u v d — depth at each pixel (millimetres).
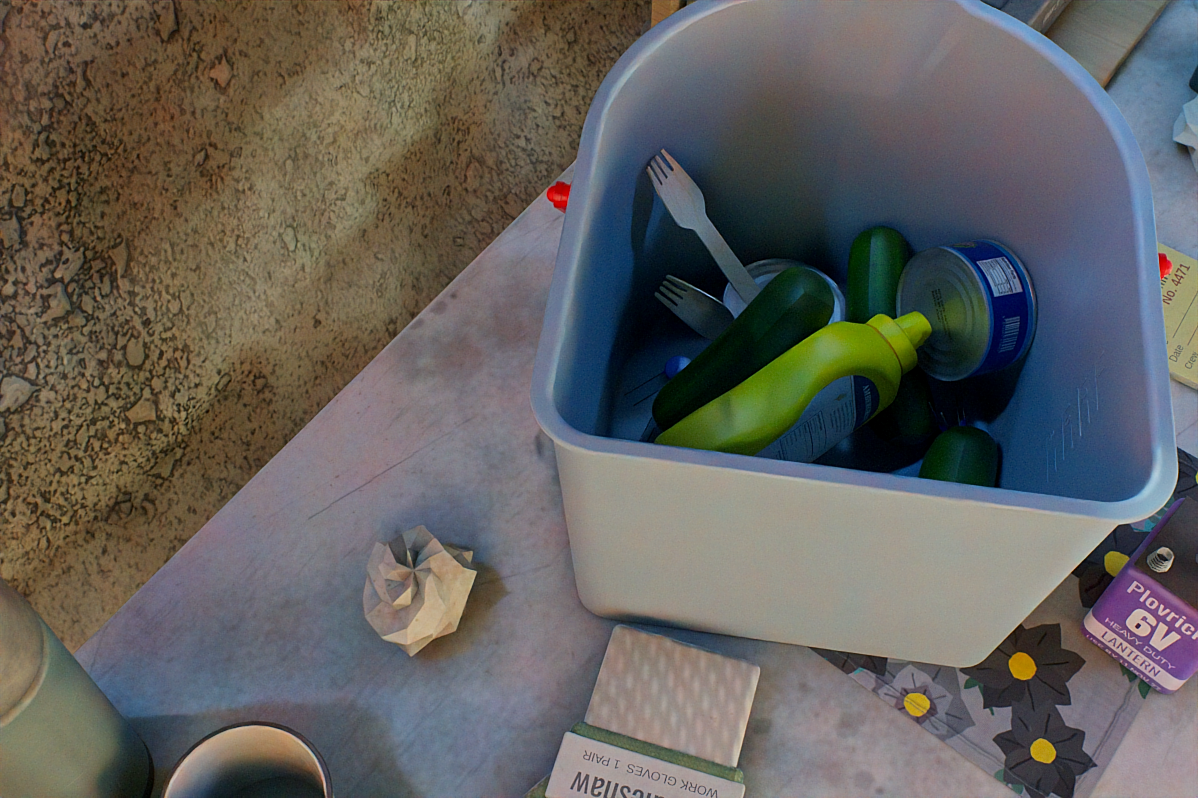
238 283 1469
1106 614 829
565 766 789
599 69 1864
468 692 842
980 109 831
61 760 688
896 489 621
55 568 1396
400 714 834
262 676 846
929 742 830
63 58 1288
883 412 898
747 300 909
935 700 843
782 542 712
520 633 863
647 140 825
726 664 825
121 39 1328
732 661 826
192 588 876
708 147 879
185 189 1408
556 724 832
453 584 838
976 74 817
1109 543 902
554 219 1044
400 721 832
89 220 1331
